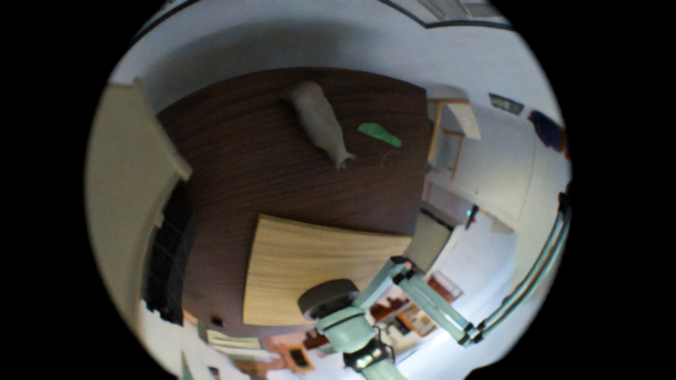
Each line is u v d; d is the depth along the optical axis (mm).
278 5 103
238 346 437
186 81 245
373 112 238
